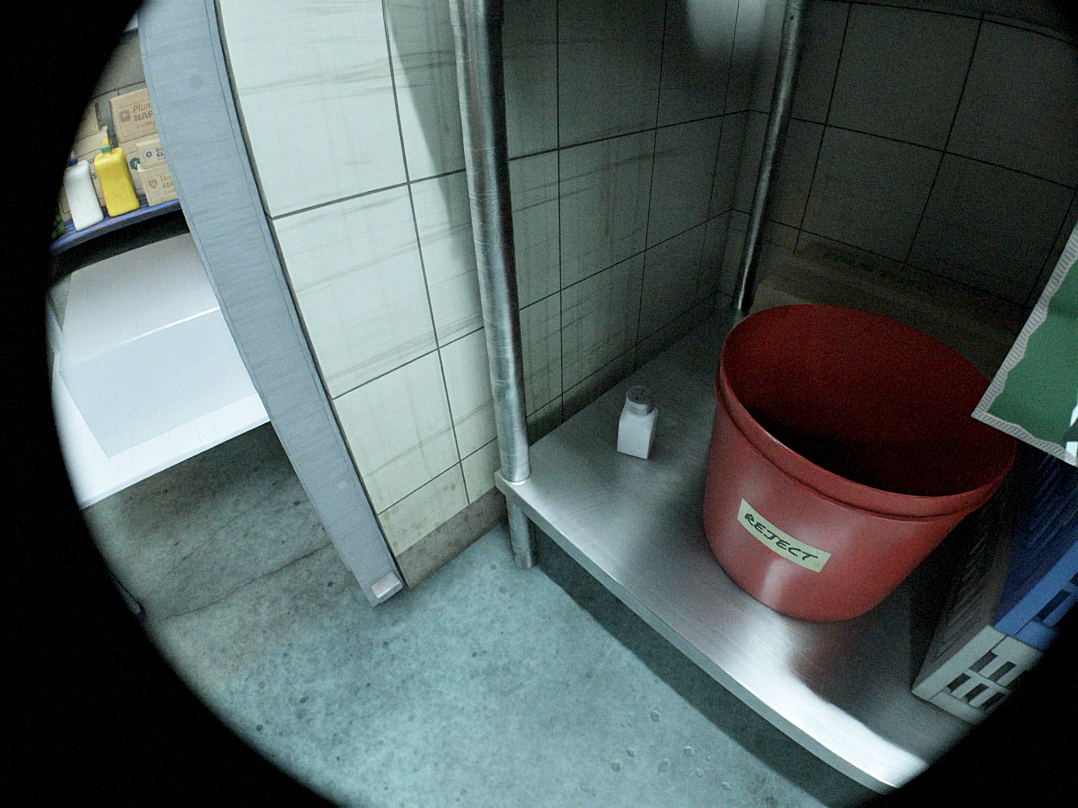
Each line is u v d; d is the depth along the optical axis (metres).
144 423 0.612
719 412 0.475
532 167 0.568
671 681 0.612
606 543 0.557
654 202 0.785
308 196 0.395
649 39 0.627
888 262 0.836
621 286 0.810
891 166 0.772
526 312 0.659
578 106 0.583
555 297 0.692
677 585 0.516
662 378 0.814
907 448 0.557
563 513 0.590
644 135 0.699
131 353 0.571
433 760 0.515
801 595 0.452
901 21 0.675
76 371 0.518
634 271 0.822
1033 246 0.667
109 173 1.468
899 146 0.751
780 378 0.615
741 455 0.432
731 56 0.786
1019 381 0.161
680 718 0.572
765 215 0.897
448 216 0.509
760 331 0.563
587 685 0.605
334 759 0.497
